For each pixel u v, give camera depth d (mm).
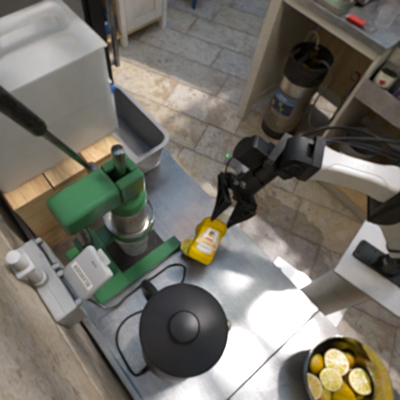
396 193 670
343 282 1116
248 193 791
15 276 479
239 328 877
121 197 633
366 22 1388
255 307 903
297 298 916
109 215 803
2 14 809
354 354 823
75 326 721
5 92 405
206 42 2671
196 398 803
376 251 1025
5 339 275
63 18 609
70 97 647
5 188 719
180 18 2800
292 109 1983
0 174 676
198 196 1054
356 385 789
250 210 815
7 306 343
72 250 932
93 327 813
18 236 825
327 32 2027
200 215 1024
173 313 531
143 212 784
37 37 615
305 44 1831
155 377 821
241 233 1000
